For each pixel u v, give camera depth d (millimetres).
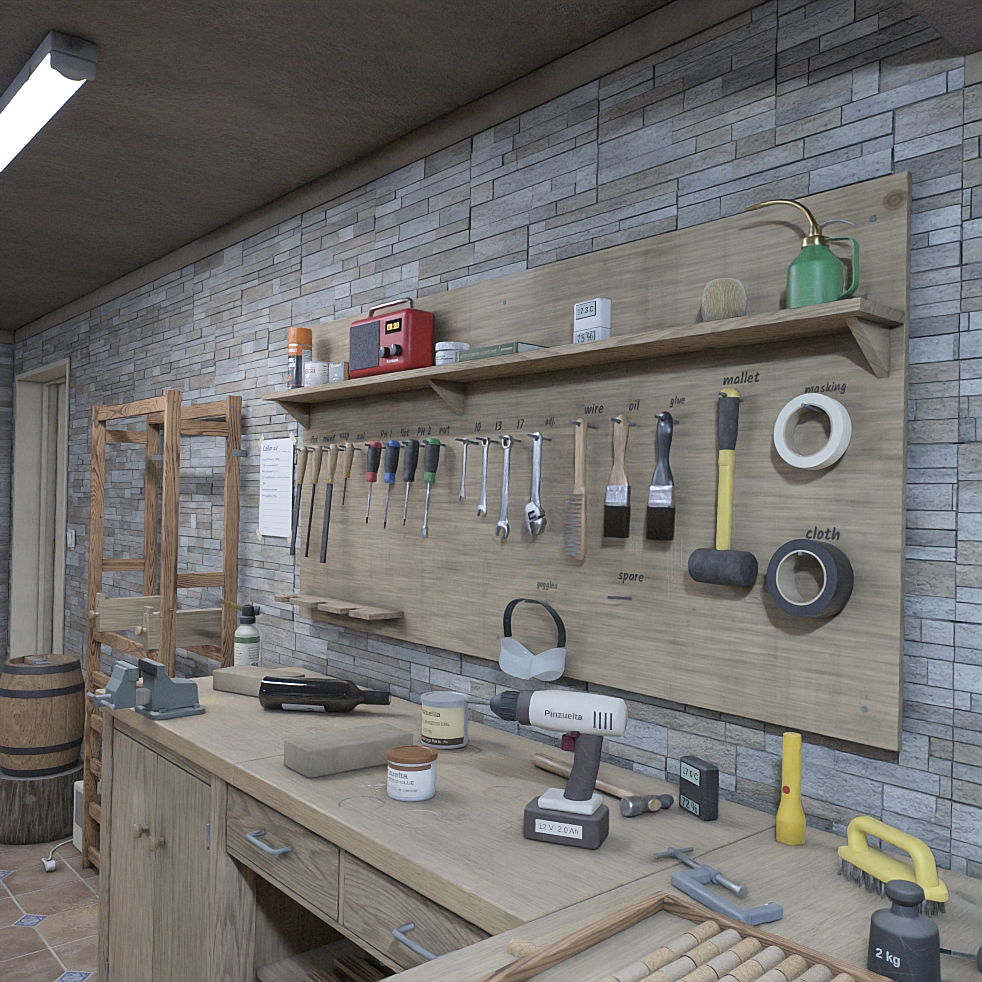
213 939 1777
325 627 2579
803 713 1414
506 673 1996
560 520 1825
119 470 3917
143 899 2072
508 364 1775
